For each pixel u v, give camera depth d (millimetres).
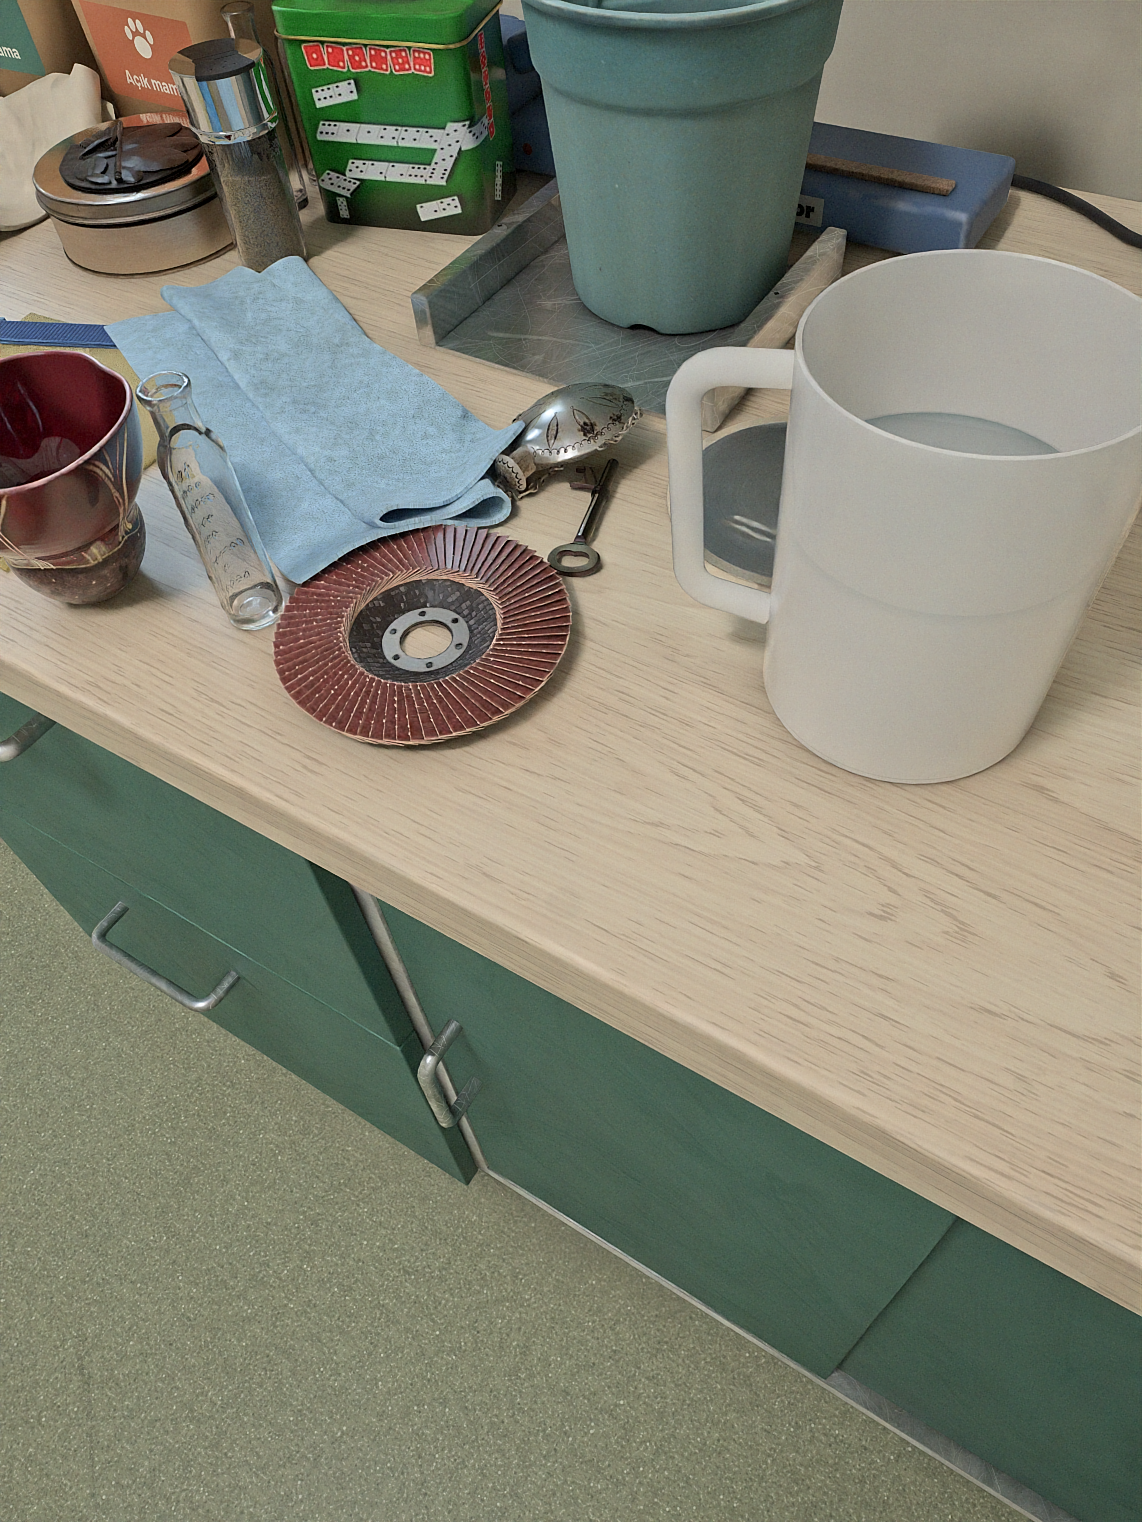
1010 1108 324
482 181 650
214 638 468
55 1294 1059
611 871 383
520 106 696
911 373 378
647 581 473
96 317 641
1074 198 637
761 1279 742
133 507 467
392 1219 1081
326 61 614
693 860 384
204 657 462
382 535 474
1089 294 334
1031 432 378
